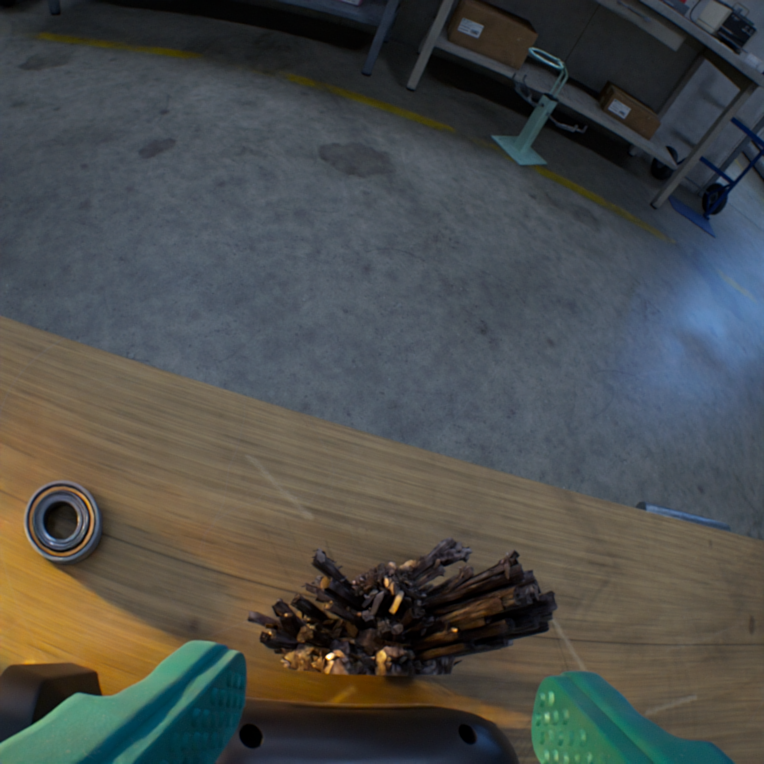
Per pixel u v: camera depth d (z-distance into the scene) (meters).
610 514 0.240
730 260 2.312
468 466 0.229
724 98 2.060
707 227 2.403
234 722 0.074
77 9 1.767
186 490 0.185
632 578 0.224
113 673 0.142
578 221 1.824
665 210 2.263
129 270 1.095
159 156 1.322
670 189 2.085
